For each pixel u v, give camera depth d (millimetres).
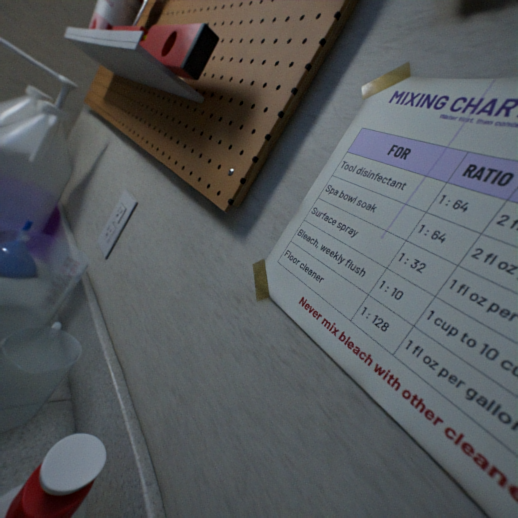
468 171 210
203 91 449
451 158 220
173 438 320
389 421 200
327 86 324
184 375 337
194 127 436
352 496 203
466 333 185
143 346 404
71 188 834
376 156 258
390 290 220
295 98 336
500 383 171
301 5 352
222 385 298
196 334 344
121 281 497
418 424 188
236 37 430
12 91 919
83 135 910
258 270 311
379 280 227
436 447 180
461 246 200
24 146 649
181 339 358
